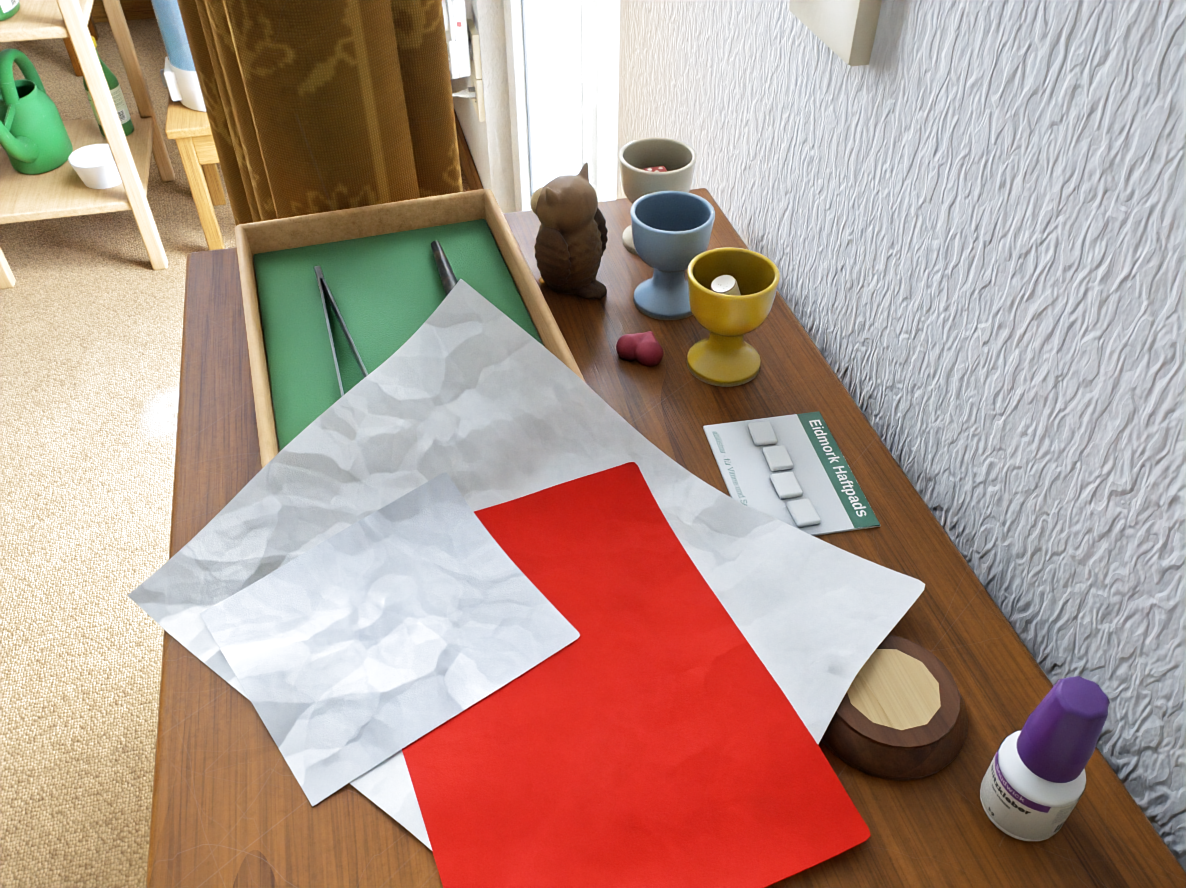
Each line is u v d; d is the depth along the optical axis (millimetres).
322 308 602
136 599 445
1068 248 392
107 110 1790
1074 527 417
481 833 370
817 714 394
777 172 645
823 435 530
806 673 408
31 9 1746
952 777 390
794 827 371
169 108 1907
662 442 528
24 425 1673
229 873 361
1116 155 360
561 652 429
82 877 1127
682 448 525
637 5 872
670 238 566
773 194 657
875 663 408
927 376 509
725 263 556
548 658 426
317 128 634
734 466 513
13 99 1906
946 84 451
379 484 478
